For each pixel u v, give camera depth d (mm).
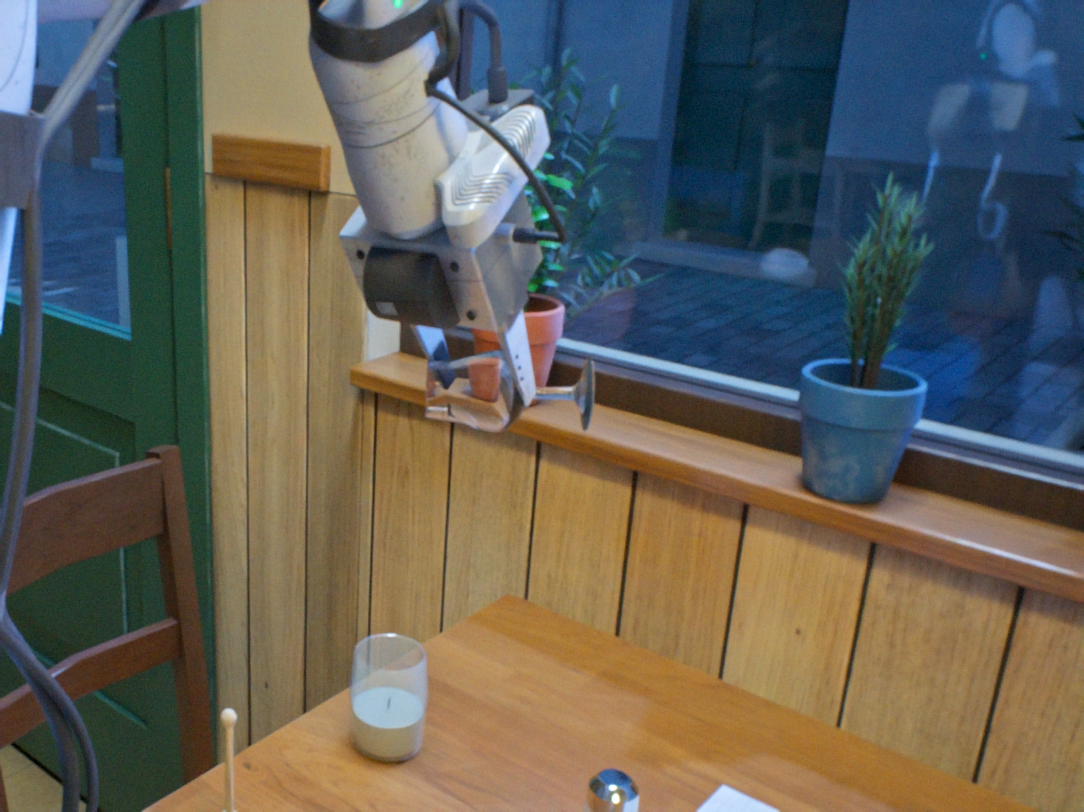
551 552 1323
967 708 1035
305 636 1676
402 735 1019
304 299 1510
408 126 643
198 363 1680
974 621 1013
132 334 1798
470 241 641
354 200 1407
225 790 907
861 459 1024
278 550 1670
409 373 1411
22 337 384
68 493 1305
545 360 1276
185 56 1543
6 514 390
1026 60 5458
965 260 5831
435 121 649
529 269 718
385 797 986
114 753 2156
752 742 1060
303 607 1662
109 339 1847
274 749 1049
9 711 1268
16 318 2033
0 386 2152
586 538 1284
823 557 1096
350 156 670
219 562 1779
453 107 633
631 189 7029
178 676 1461
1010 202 5631
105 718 2148
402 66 623
